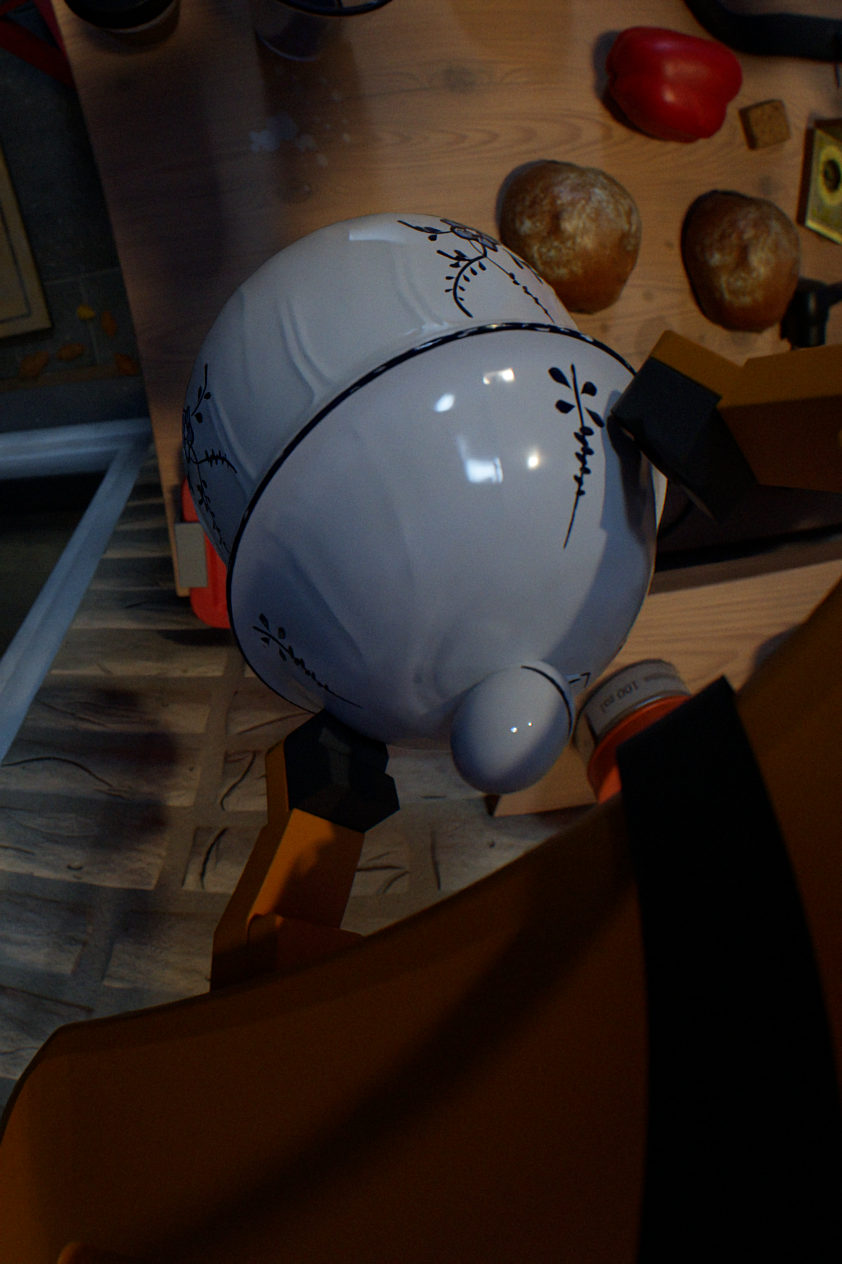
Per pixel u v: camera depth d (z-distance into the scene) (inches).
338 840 3.14
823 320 6.66
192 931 9.90
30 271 50.84
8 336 54.08
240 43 12.68
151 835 12.54
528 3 8.98
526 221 10.48
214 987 2.62
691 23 6.67
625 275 9.41
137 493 30.66
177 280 15.98
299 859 3.03
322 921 2.88
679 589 6.34
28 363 54.97
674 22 6.97
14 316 53.00
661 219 9.50
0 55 44.42
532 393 2.43
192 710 16.14
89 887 11.72
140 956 9.66
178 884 11.17
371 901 9.10
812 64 4.71
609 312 11.22
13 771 15.68
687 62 6.10
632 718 6.34
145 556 24.96
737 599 5.73
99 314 50.96
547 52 9.34
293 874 2.98
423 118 11.66
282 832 3.11
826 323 7.22
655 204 9.44
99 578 24.35
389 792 3.14
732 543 11.99
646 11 7.30
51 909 11.30
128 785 14.25
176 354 16.82
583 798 8.28
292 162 13.54
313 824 3.15
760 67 5.91
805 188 6.28
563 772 8.32
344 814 3.15
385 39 11.17
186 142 14.35
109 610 21.93
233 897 3.07
